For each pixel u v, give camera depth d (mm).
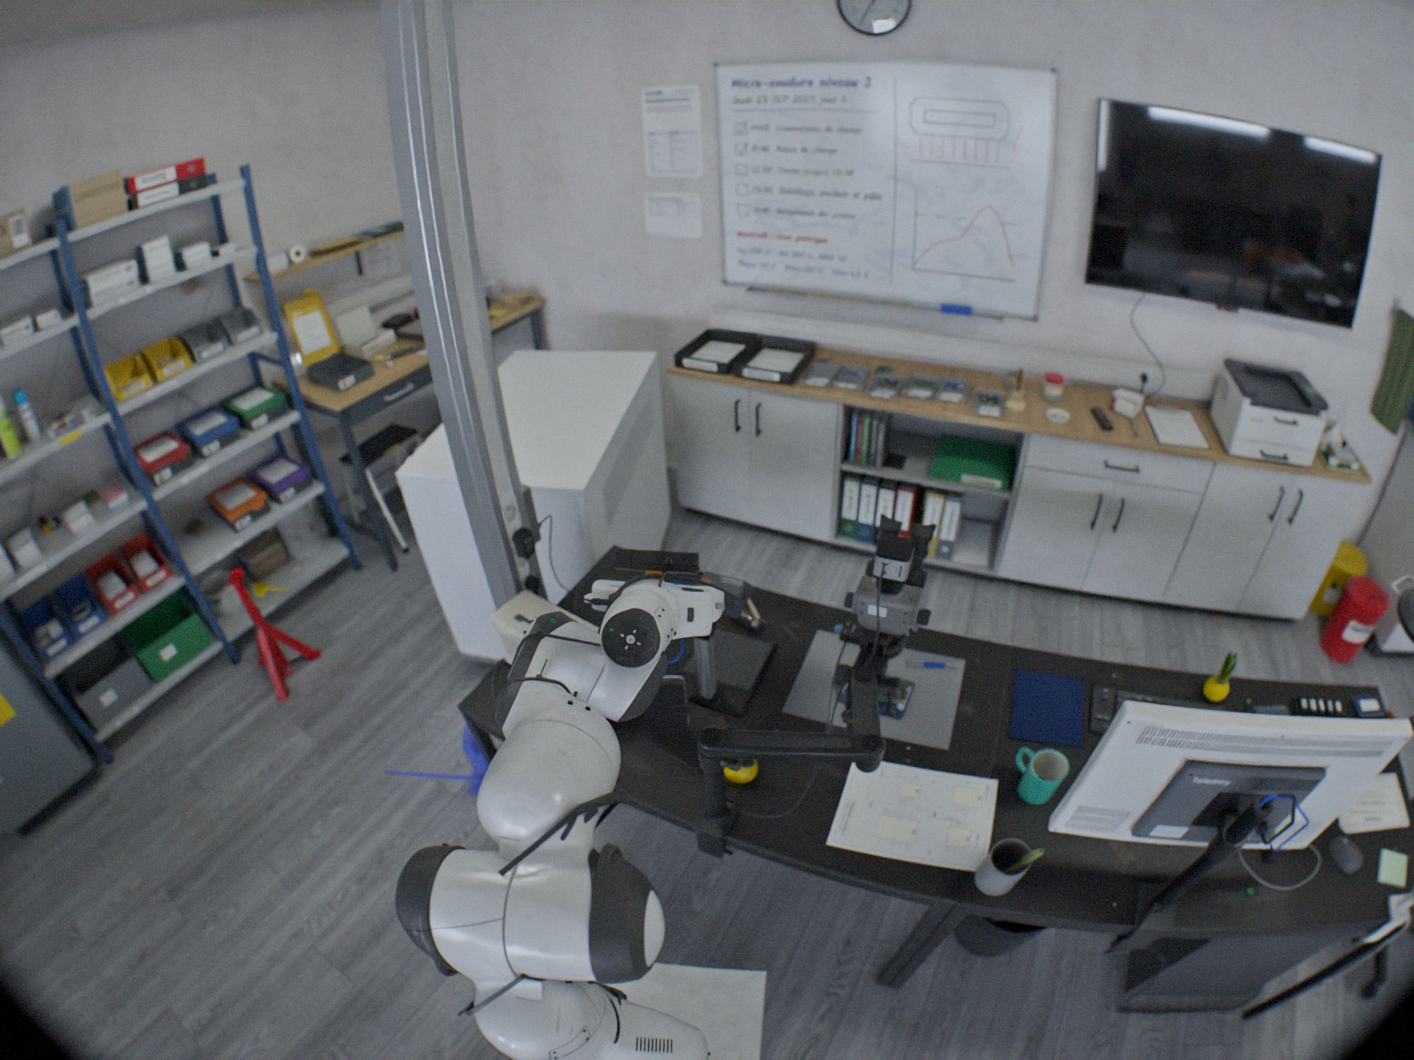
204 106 2077
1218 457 1840
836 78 2398
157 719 1714
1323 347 1829
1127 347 2270
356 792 1640
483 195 3454
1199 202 1867
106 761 1434
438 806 1640
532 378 2416
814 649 1401
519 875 375
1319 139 1531
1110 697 1126
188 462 1940
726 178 2779
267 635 1991
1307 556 1760
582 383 2356
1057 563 2310
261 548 2435
